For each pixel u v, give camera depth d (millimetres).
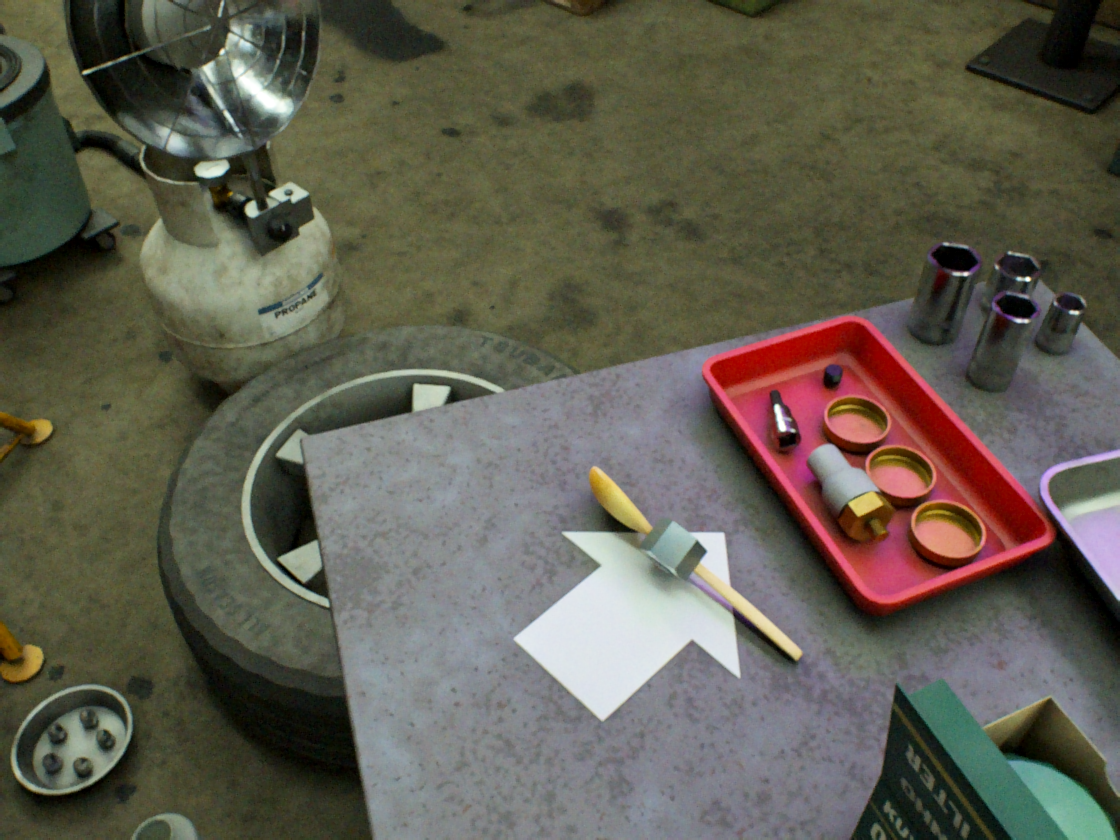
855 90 2505
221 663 1263
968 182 2235
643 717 542
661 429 680
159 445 1768
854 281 2019
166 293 1614
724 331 1930
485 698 552
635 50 2664
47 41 2773
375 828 506
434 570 608
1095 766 426
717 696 549
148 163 1584
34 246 1974
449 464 664
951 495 635
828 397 694
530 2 2862
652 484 649
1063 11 2433
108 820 1327
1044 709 445
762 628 566
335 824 1317
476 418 691
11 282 2078
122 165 2357
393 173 2309
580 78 2574
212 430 1484
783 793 513
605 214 2187
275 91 1495
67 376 1889
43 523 1659
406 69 2625
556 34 2733
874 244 2097
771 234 2127
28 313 2012
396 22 2800
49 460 1750
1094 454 657
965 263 709
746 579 599
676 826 503
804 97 2488
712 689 552
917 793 380
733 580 599
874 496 595
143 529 1646
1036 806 322
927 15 2757
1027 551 572
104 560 1606
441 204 2225
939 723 343
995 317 660
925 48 2636
